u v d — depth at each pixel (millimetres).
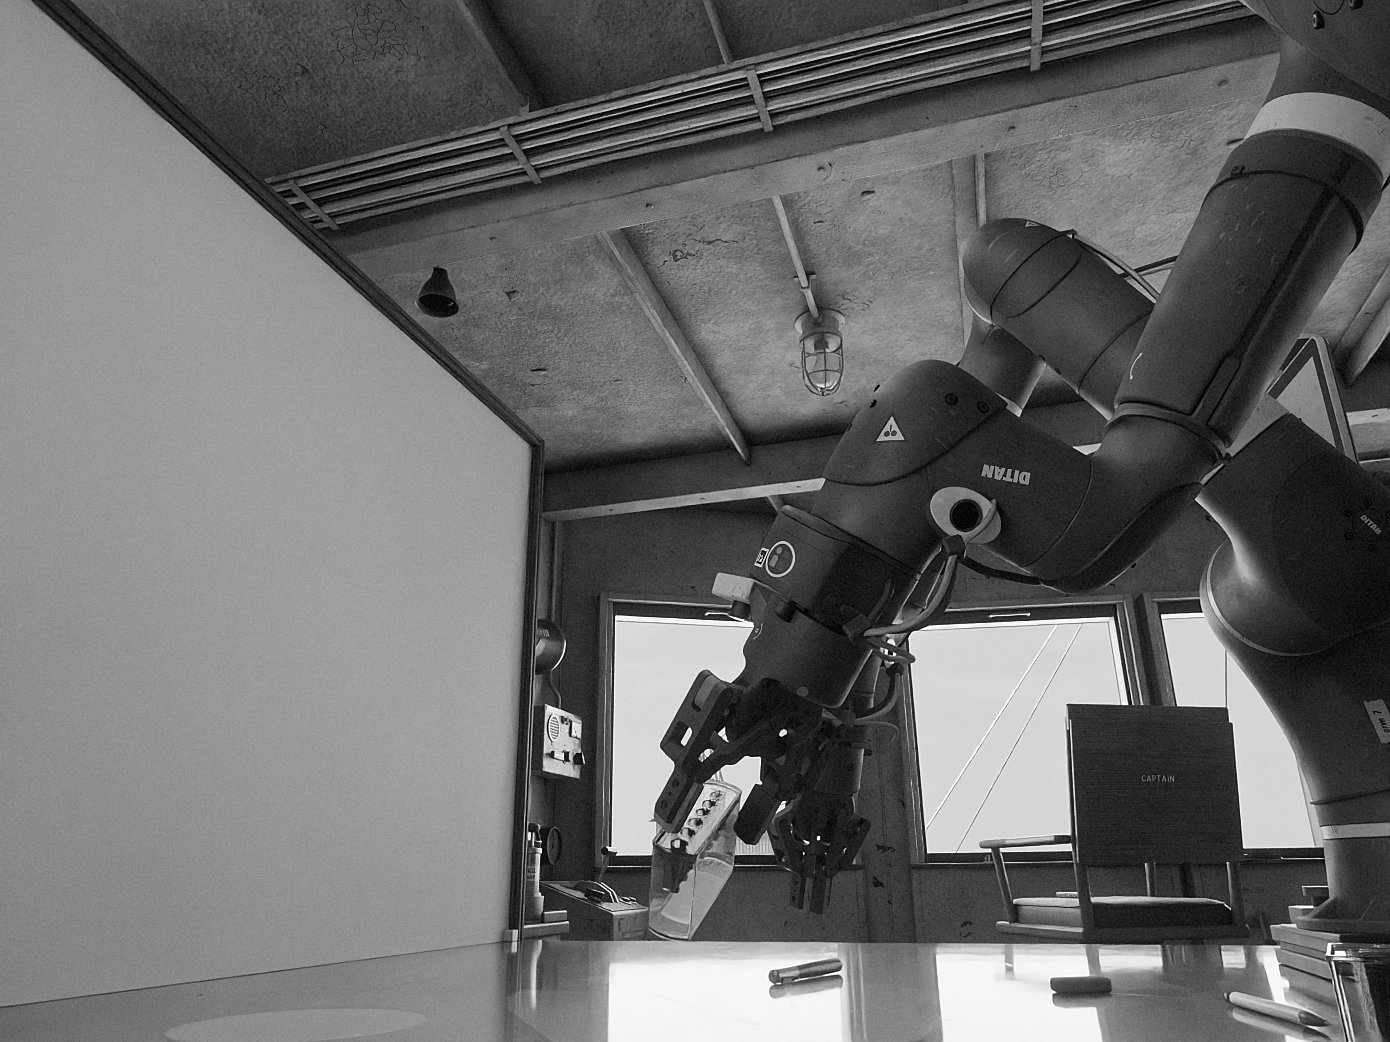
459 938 1520
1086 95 1613
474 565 1696
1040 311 923
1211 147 1941
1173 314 613
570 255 2255
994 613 3692
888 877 3511
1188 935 2556
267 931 1132
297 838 1197
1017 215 2135
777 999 824
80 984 900
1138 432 611
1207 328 594
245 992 922
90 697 943
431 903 1458
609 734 3396
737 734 621
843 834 1028
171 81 1753
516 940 1655
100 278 1009
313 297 1346
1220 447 593
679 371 2777
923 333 2596
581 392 2890
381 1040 635
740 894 3295
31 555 901
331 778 1271
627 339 2609
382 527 1444
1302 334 1052
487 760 1665
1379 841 873
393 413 1505
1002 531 605
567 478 3438
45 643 904
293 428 1275
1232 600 918
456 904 1523
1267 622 887
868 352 2688
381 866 1351
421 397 1589
